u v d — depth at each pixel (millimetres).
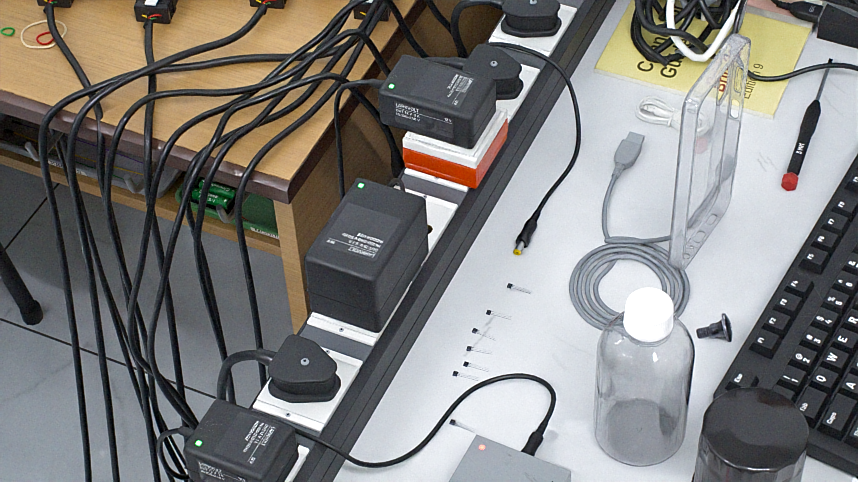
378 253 1154
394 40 1490
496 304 1255
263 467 1071
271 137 1406
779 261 1272
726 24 1387
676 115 1364
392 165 1493
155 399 1631
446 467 1164
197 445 1084
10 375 2209
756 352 1192
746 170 1333
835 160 1337
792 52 1412
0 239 2365
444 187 1276
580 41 1401
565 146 1358
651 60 1407
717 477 1085
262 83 1416
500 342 1232
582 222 1305
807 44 1425
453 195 1270
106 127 1425
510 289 1264
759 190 1319
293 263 1503
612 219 1305
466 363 1219
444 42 1670
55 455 2124
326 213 1521
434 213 1255
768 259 1273
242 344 2228
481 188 1274
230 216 1481
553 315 1247
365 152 1564
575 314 1246
